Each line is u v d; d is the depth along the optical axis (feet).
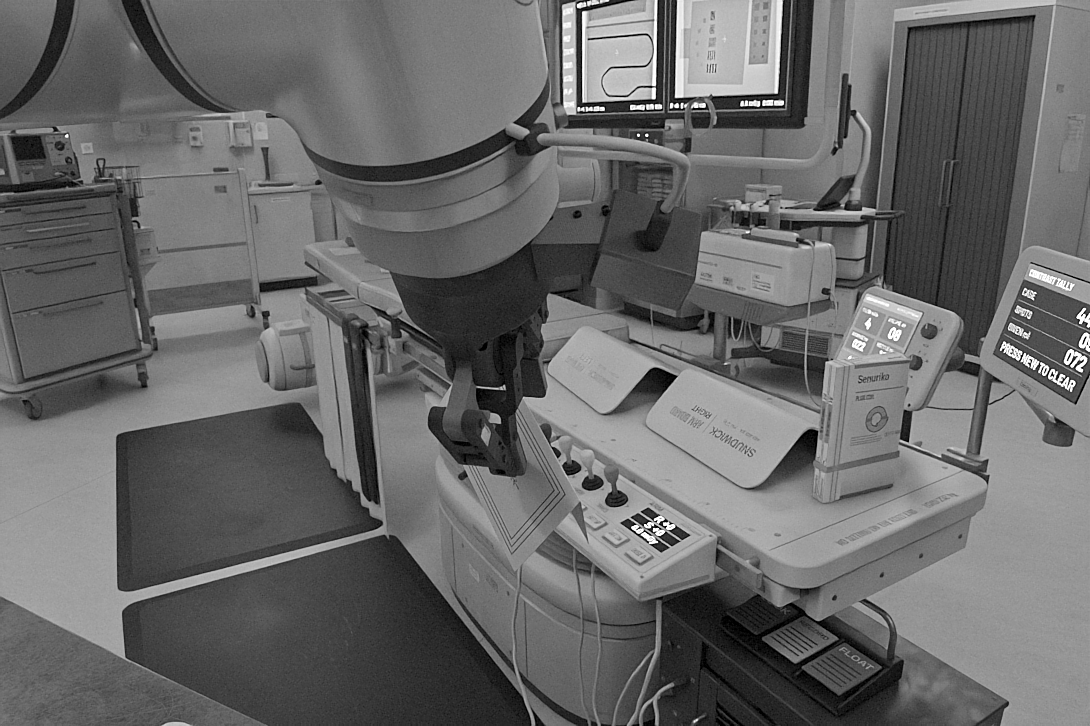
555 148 1.076
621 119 9.609
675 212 1.096
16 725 2.198
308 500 9.581
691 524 3.772
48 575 8.013
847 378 3.826
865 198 15.783
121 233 13.345
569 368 5.999
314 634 7.018
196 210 16.900
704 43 8.149
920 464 4.453
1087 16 11.992
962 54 12.972
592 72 9.942
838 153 15.216
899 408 4.027
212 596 7.598
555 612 5.691
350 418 9.100
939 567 7.942
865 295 5.286
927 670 4.377
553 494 1.416
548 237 1.083
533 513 1.459
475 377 1.194
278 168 22.651
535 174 0.964
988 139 12.873
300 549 8.534
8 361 12.118
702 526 3.814
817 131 15.573
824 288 5.533
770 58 7.430
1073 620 6.990
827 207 12.622
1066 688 6.132
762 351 13.494
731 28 7.786
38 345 12.338
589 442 4.865
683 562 3.577
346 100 0.798
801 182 16.170
